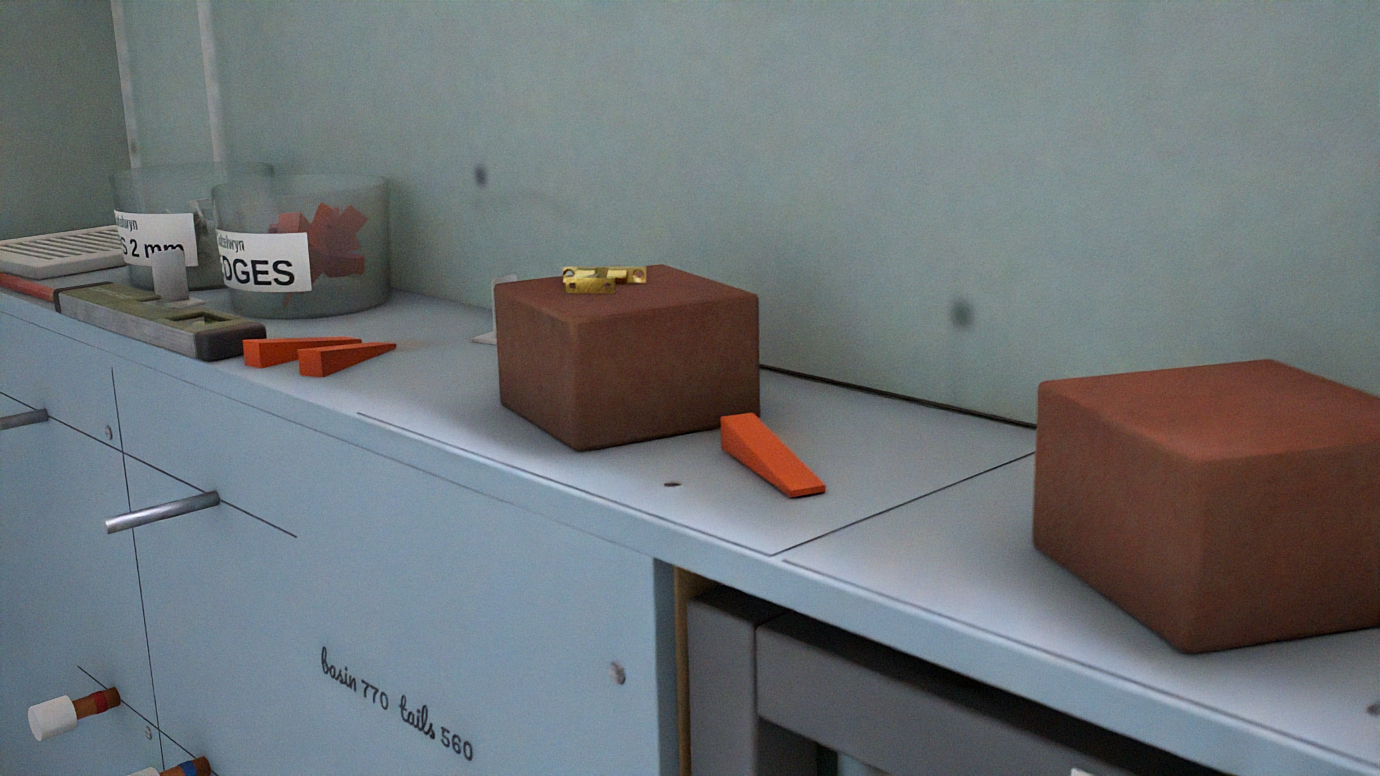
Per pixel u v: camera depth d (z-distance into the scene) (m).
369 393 0.798
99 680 1.128
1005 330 0.703
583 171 0.913
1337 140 0.571
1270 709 0.422
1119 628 0.478
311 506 0.809
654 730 0.618
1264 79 0.587
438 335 0.934
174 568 0.973
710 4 0.804
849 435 0.695
